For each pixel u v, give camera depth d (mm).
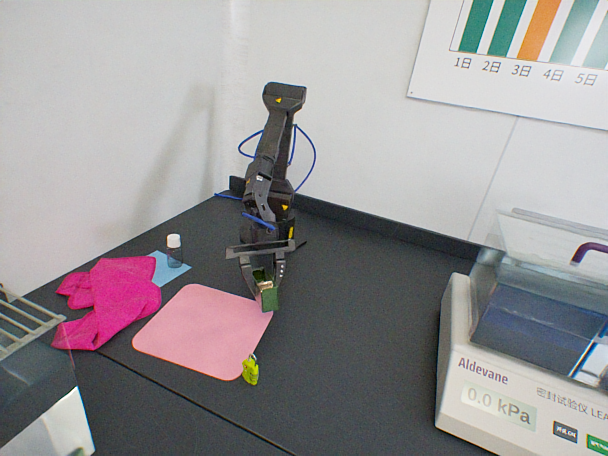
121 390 558
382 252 1062
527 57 838
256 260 936
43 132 664
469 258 1082
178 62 933
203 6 961
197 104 1053
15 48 585
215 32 1037
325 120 1106
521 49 837
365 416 572
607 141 852
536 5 796
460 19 860
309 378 624
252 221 737
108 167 822
